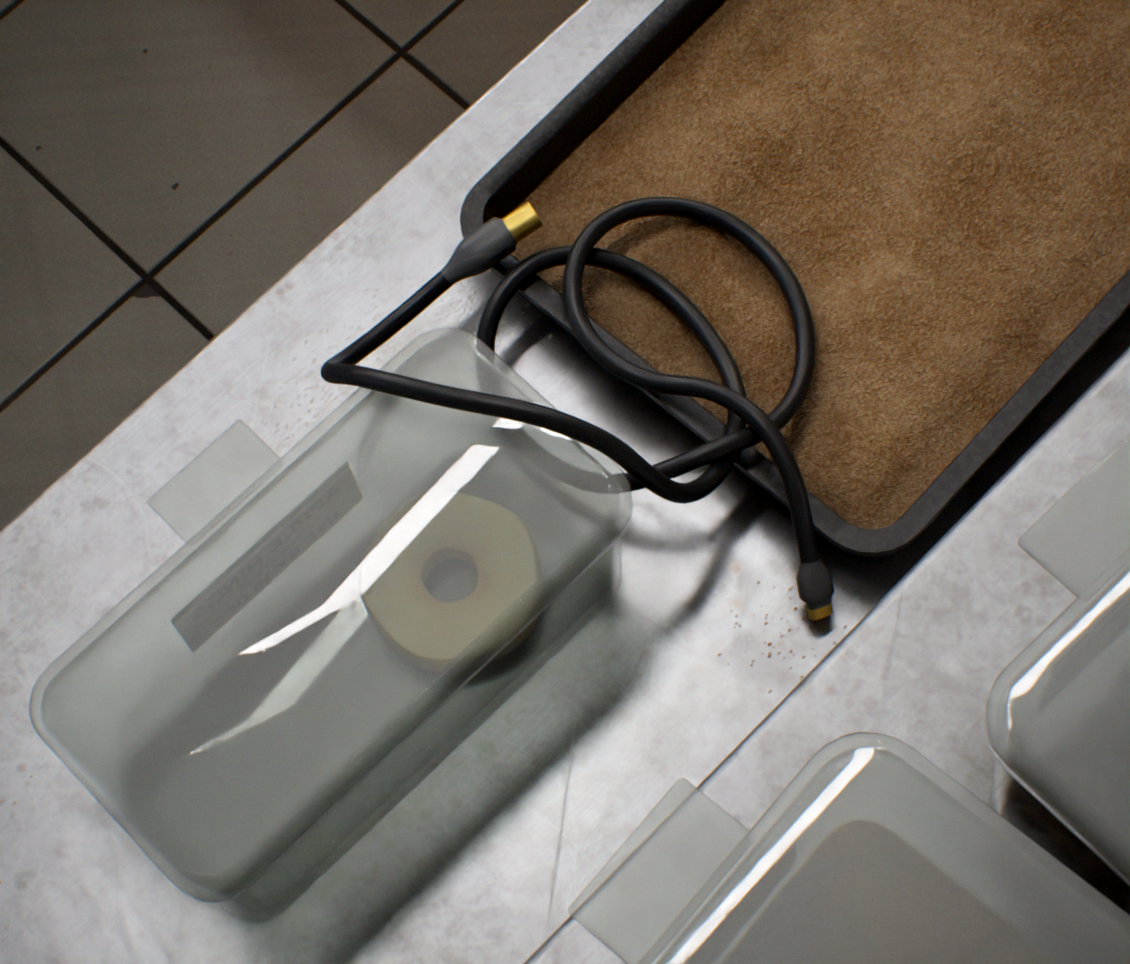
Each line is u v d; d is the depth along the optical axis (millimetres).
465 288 926
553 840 836
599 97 925
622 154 926
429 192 944
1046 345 880
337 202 1991
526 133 951
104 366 1951
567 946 690
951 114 920
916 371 877
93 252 1995
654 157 925
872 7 944
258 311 931
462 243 888
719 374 876
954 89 925
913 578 724
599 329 882
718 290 900
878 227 908
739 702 849
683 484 821
